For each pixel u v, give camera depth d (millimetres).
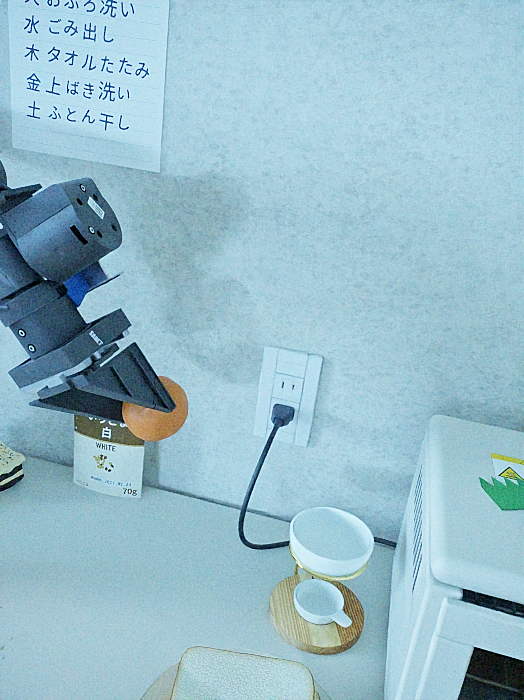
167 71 663
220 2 629
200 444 812
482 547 463
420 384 715
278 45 629
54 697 547
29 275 521
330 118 641
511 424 706
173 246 728
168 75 664
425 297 680
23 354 829
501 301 663
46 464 858
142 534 751
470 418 715
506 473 565
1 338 828
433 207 647
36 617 621
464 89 605
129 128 691
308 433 761
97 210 511
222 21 634
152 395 575
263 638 632
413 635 471
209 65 651
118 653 595
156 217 721
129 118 687
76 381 518
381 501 779
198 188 698
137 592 667
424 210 650
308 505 805
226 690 517
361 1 600
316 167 661
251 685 524
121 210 728
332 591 677
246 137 667
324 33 616
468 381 701
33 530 735
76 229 500
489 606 588
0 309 520
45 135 717
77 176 726
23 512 762
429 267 669
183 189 702
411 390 720
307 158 660
